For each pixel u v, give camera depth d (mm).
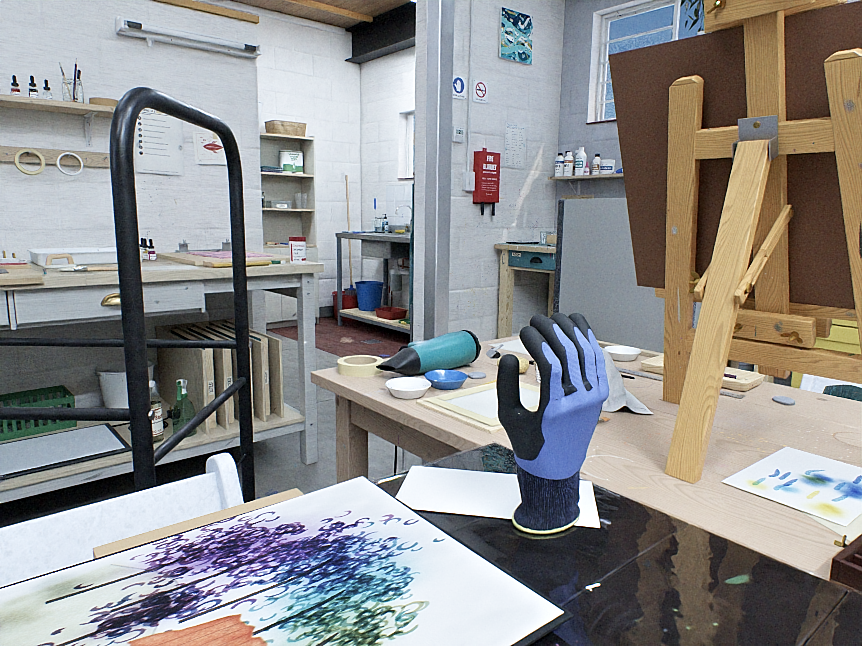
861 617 504
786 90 823
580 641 470
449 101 1509
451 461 809
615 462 875
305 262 2478
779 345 956
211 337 2531
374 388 1227
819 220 865
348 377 1306
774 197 876
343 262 6348
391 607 480
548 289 4506
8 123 2355
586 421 602
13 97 2200
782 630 486
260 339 2522
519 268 3960
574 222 1732
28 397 2530
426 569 532
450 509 671
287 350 4757
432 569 533
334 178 6137
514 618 469
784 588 542
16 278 1800
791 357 945
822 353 909
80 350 2630
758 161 819
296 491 685
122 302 836
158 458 919
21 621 457
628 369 1410
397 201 5884
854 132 754
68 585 502
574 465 619
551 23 4121
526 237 4261
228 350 2432
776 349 957
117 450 2150
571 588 537
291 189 5830
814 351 918
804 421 1065
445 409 1083
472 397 1153
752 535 679
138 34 2560
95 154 2540
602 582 546
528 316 4396
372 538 581
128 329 841
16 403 2434
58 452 2128
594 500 698
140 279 843
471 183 3785
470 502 687
